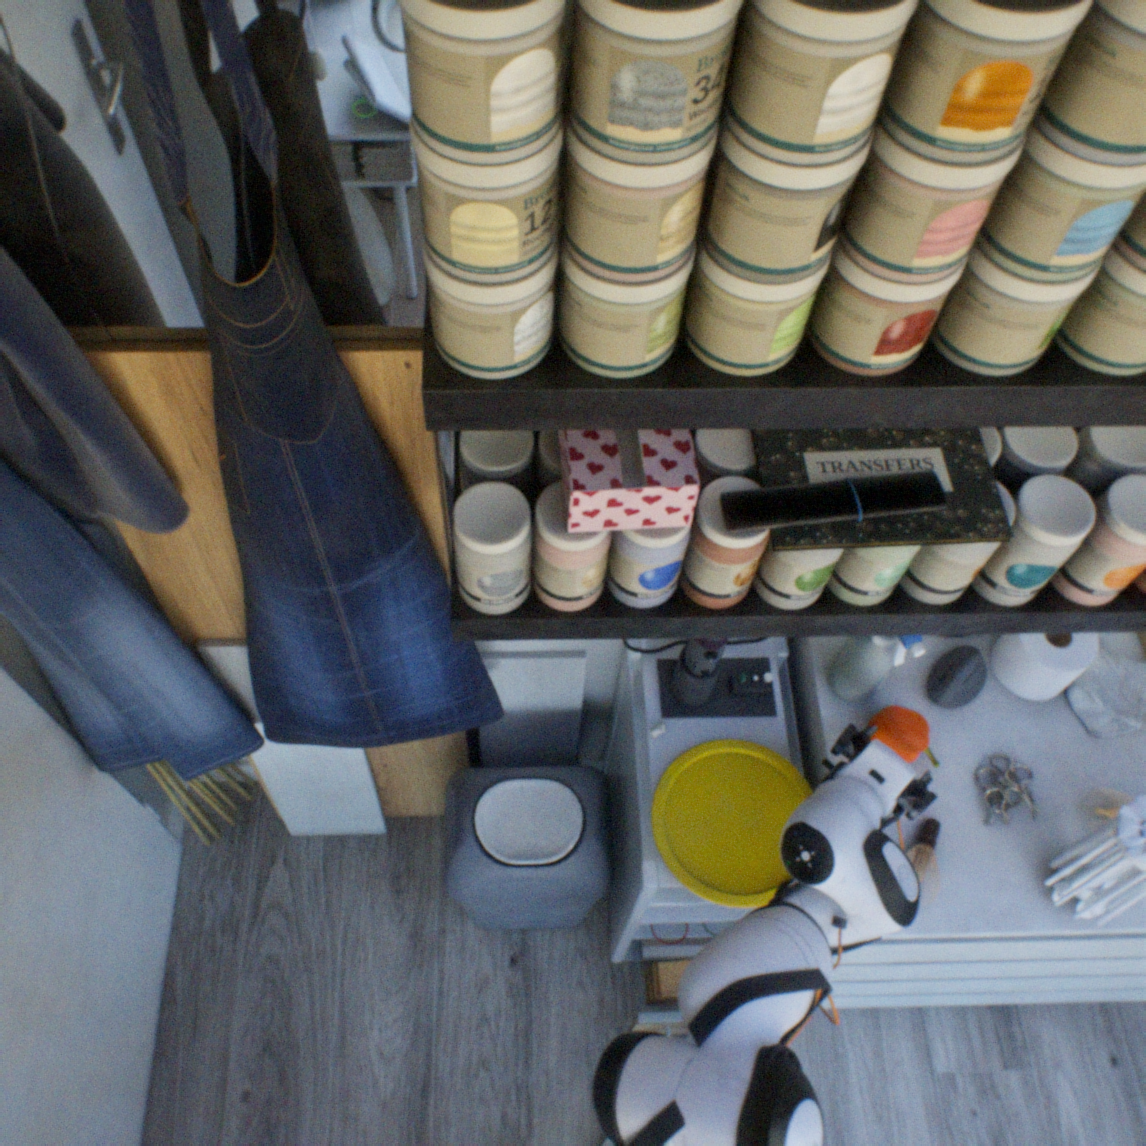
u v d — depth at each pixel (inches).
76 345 39.66
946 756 61.52
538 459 42.64
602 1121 39.35
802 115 23.82
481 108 23.40
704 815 61.78
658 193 25.67
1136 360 31.36
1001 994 76.39
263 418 37.79
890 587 43.79
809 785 65.16
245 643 62.49
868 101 23.89
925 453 41.61
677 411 32.29
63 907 63.78
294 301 34.53
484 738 79.79
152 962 79.20
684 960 76.01
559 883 69.41
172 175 32.82
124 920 73.66
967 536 39.80
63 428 45.89
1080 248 27.53
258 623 54.75
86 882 67.23
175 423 46.57
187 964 82.87
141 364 43.46
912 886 49.02
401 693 60.59
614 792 78.38
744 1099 36.07
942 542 40.01
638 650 66.25
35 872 60.13
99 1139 68.84
